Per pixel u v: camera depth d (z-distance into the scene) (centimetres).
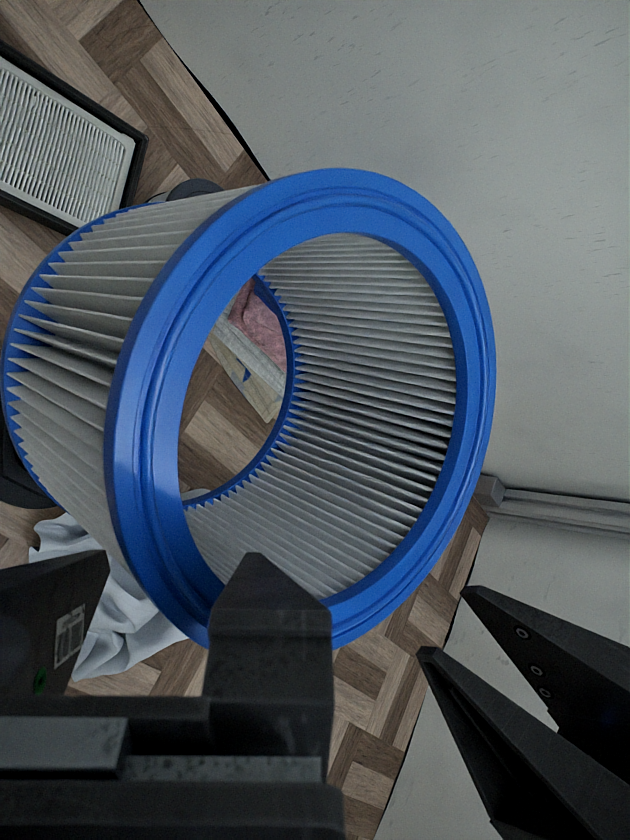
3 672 5.1
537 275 57.1
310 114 53.5
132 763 9.7
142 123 51.6
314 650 11.4
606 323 58.5
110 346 19.8
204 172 56.4
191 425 56.4
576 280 55.6
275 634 11.6
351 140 53.6
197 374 56.7
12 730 9.6
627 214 47.7
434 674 24.9
